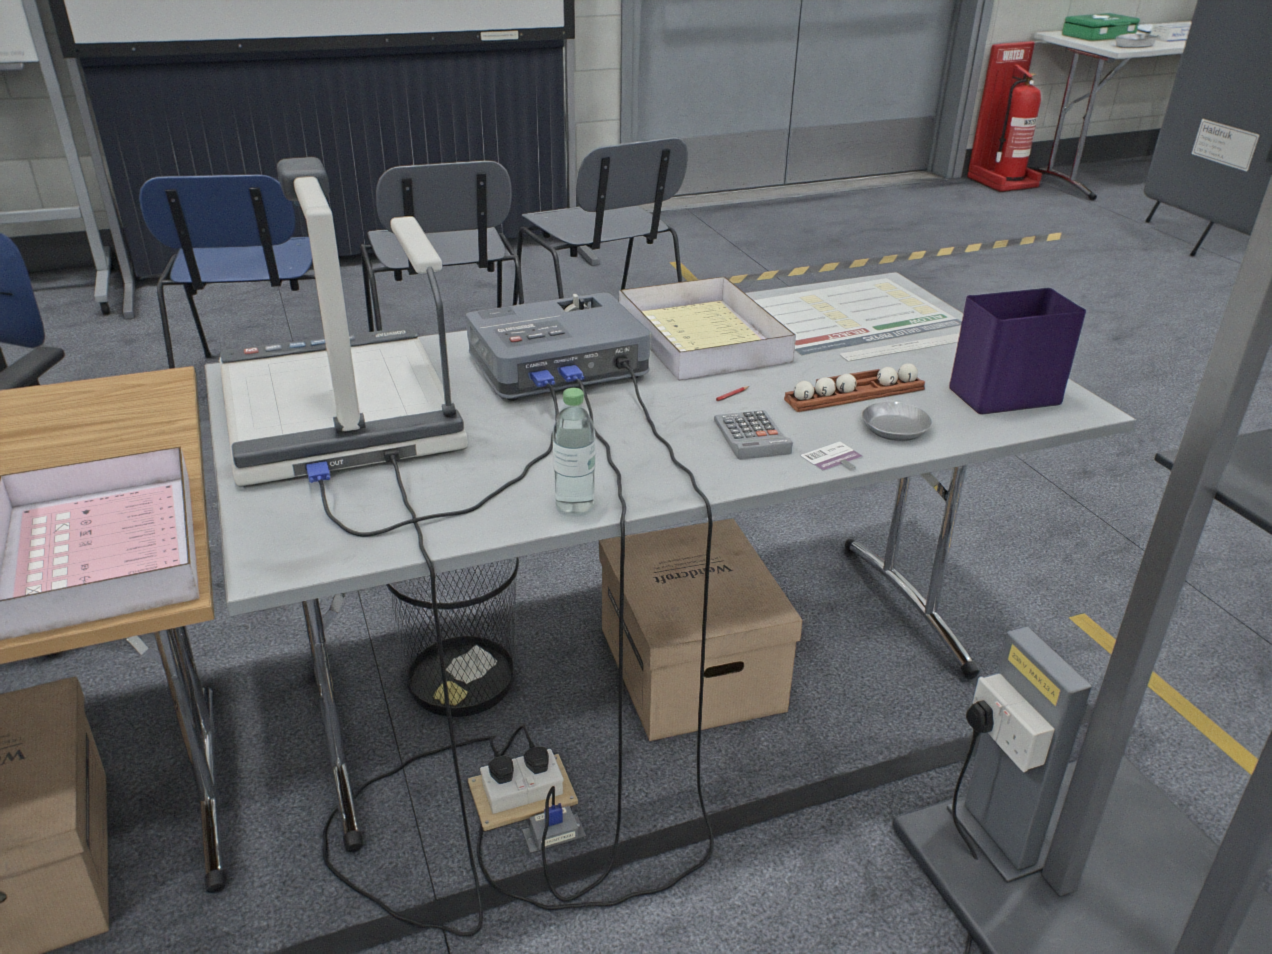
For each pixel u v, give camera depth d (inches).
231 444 70.11
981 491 122.59
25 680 93.80
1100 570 109.99
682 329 89.63
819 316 93.48
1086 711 92.36
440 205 126.45
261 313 162.59
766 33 206.07
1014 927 73.09
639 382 82.06
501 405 78.47
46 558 61.33
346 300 167.58
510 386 77.67
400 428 70.02
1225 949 63.28
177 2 152.39
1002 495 121.93
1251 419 138.48
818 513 118.11
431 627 100.44
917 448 74.04
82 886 70.51
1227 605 105.49
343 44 162.55
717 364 83.06
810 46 210.65
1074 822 72.17
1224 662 98.33
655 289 92.95
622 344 79.71
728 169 217.29
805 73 213.08
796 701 92.79
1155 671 97.07
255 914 74.33
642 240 193.95
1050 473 126.24
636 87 195.45
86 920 72.02
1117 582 108.31
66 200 171.64
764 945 72.80
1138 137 243.51
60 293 167.50
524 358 76.92
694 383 82.07
